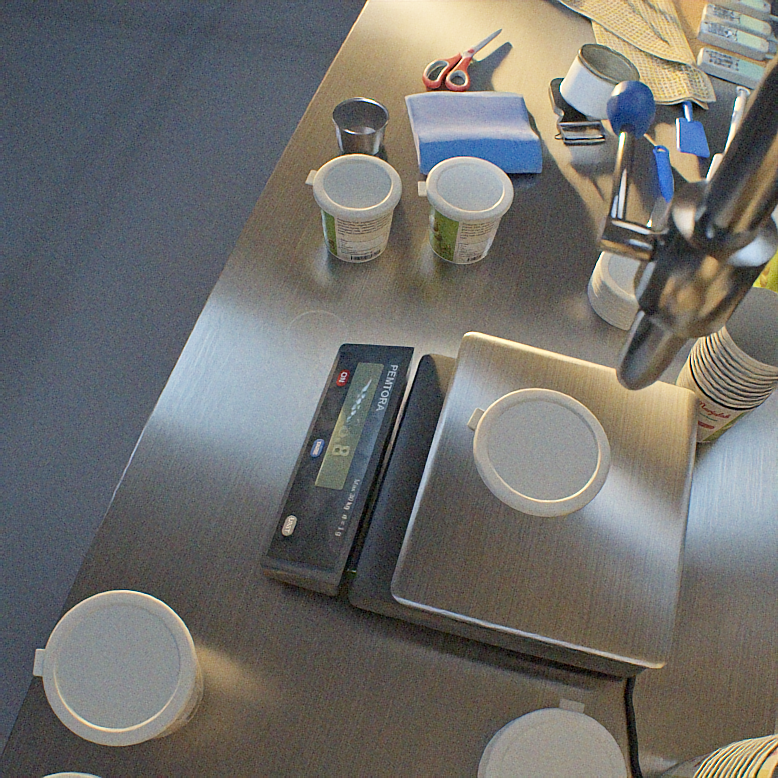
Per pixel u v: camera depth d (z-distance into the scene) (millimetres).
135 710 599
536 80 1186
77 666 613
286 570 740
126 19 2613
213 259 2075
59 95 2394
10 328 1938
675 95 1176
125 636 629
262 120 2356
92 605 637
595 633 659
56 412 1826
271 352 912
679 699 735
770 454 877
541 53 1224
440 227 940
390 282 970
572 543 699
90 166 2234
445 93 1123
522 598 672
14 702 1488
